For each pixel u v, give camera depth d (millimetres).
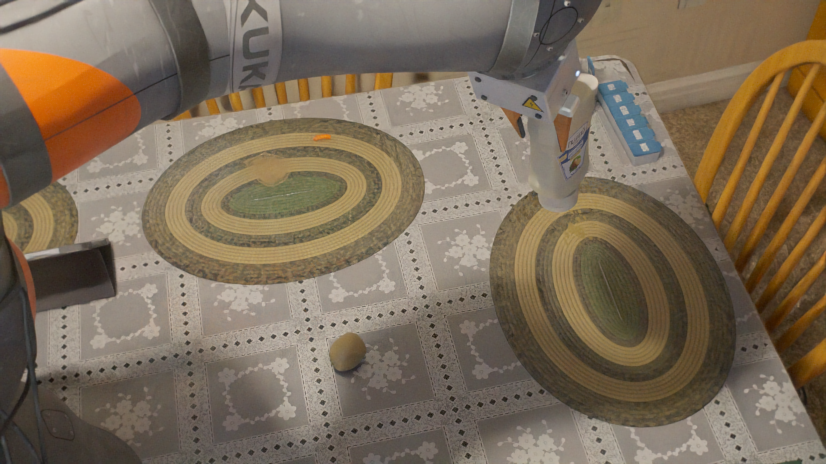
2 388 860
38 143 518
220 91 609
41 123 514
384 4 595
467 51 632
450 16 608
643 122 1508
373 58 624
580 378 1258
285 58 605
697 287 1341
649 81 2528
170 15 544
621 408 1231
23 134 509
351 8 592
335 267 1376
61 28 515
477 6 610
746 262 1674
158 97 567
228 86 606
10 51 502
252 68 597
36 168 528
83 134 539
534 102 817
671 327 1303
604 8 2283
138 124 576
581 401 1238
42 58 508
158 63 551
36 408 902
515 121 928
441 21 609
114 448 1145
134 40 536
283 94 1917
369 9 595
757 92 1572
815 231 1474
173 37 547
